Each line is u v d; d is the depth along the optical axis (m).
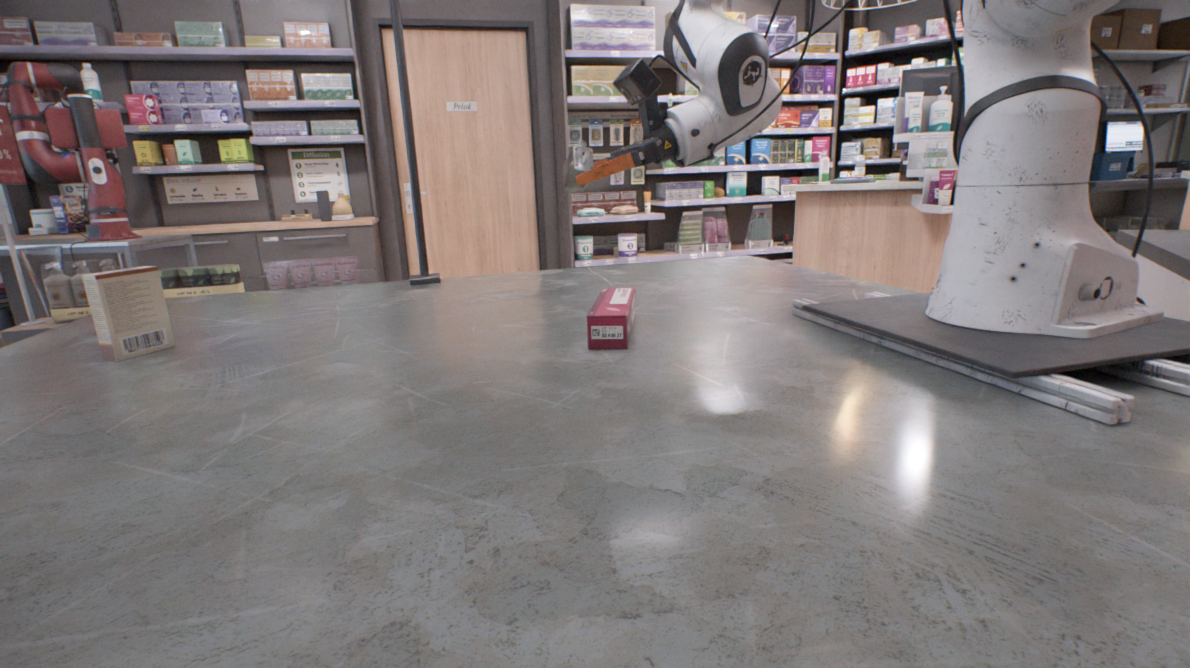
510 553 0.314
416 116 3.923
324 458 0.435
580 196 4.134
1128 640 0.242
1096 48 0.679
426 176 4.026
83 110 2.553
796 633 0.252
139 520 0.361
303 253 3.485
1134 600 0.263
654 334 0.744
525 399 0.538
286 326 0.869
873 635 0.249
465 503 0.366
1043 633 0.247
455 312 0.920
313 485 0.395
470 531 0.336
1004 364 0.499
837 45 4.034
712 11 0.883
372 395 0.564
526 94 4.052
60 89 2.649
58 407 0.565
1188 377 0.483
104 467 0.434
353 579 0.298
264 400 0.562
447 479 0.396
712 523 0.334
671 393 0.538
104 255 3.251
